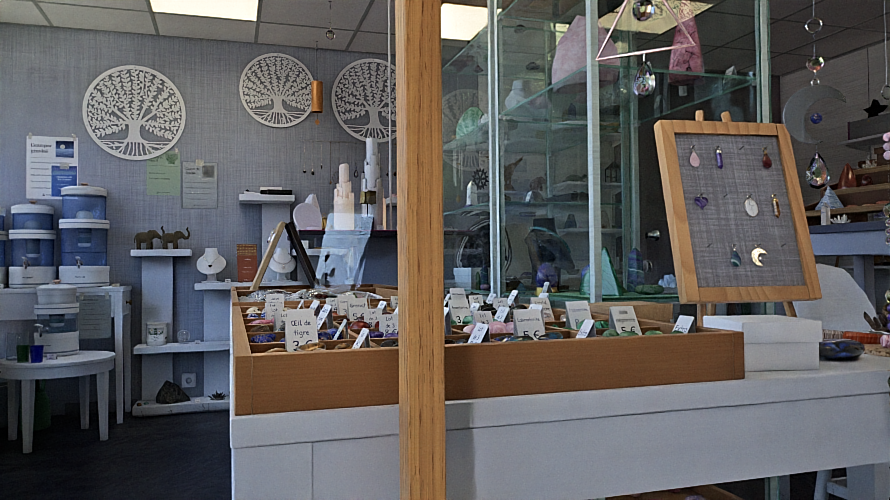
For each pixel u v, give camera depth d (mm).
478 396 532
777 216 923
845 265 5421
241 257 4427
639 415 574
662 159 923
